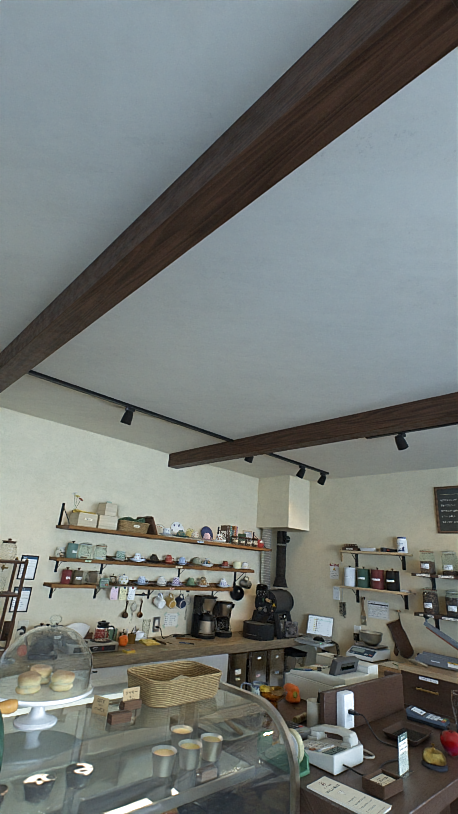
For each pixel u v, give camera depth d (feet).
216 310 5.443
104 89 2.949
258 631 12.263
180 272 4.775
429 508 12.152
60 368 7.587
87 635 10.031
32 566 9.777
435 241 4.040
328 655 7.365
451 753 4.978
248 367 6.951
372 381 7.088
